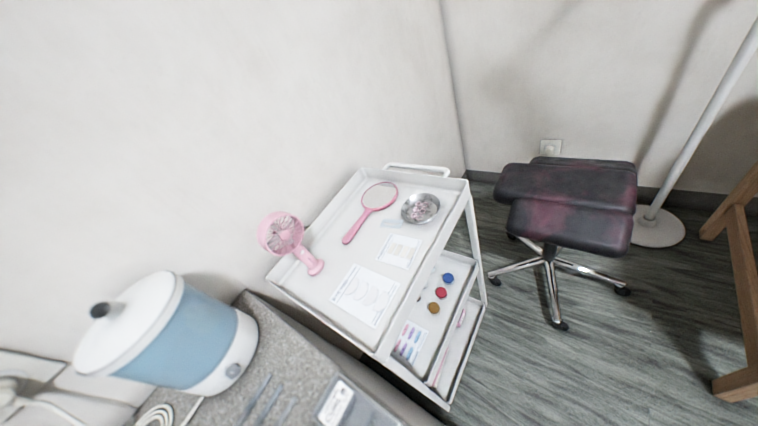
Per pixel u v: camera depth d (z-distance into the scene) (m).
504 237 1.310
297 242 0.552
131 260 0.430
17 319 0.348
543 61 0.989
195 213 0.491
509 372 0.931
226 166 0.518
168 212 0.457
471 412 0.892
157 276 0.390
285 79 0.581
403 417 0.358
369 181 0.797
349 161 0.791
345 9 0.673
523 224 0.747
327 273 0.598
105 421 0.443
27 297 0.351
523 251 1.224
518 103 1.153
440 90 1.163
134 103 0.398
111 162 0.390
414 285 0.453
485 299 0.996
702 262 0.952
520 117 1.195
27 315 0.354
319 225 0.696
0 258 0.329
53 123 0.341
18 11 0.306
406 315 0.450
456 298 0.781
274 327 0.491
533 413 0.837
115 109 0.383
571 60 0.941
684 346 0.820
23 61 0.315
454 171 1.478
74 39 0.342
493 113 1.251
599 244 0.641
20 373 0.354
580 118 1.066
